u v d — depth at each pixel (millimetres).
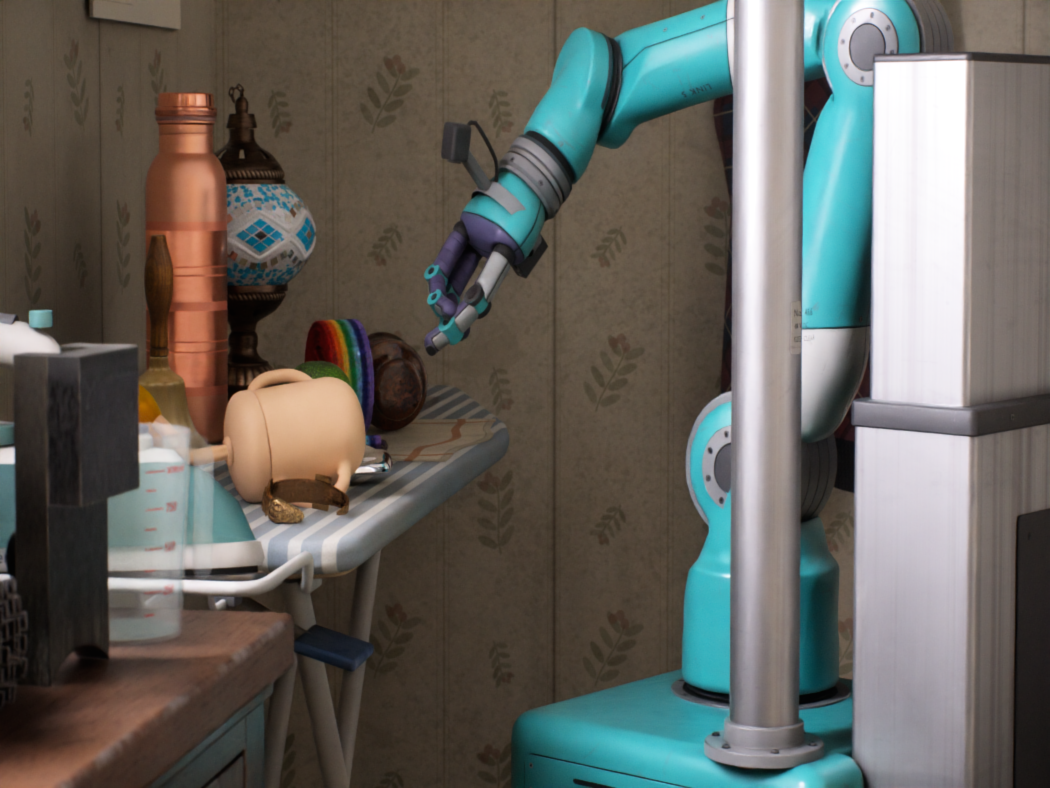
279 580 1620
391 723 2911
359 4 2863
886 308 1813
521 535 2870
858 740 1832
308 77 2879
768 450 1800
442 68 2851
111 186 2538
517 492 2868
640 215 2823
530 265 2070
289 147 2888
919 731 1796
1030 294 1837
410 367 2324
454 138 2003
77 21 2431
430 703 2901
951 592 1773
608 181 2827
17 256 2278
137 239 2623
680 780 1855
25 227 2297
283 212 2338
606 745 1904
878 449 1808
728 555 1990
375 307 2883
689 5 2798
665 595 2846
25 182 2296
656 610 2848
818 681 1993
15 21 2266
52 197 2367
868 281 1964
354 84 2870
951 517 1770
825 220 1949
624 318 2833
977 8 2744
